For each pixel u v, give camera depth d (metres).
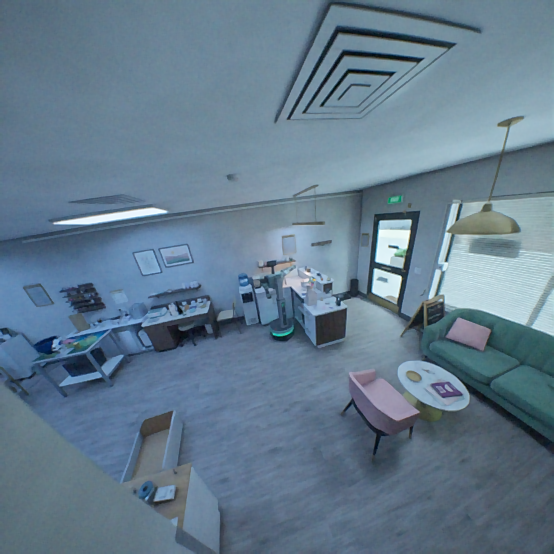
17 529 0.240
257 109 0.600
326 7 0.306
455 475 1.353
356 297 4.582
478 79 0.547
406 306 3.347
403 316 3.454
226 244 3.571
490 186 1.888
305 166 1.409
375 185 3.342
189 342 3.725
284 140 0.879
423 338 2.358
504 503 1.143
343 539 1.156
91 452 1.897
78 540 0.319
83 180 0.958
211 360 3.121
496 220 1.012
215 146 0.834
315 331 2.871
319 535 1.191
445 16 0.333
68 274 3.089
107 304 3.444
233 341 3.558
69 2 0.234
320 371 2.583
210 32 0.326
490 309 2.153
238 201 2.928
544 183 1.506
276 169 1.381
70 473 0.347
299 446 1.747
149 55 0.351
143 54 0.346
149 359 3.361
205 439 1.921
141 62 0.363
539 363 1.661
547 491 1.129
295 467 1.592
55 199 1.189
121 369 3.185
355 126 0.823
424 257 2.820
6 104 0.382
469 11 0.321
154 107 0.509
